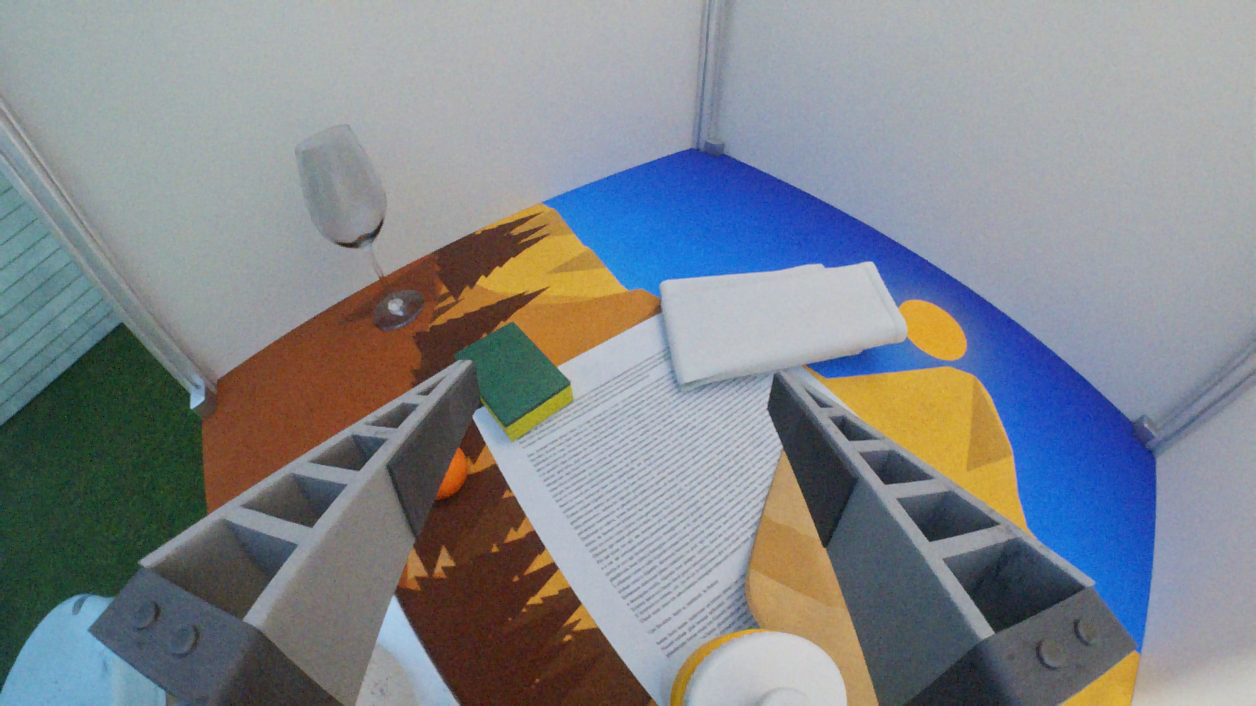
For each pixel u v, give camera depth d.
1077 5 0.199
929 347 0.426
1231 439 0.170
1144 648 0.156
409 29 0.334
